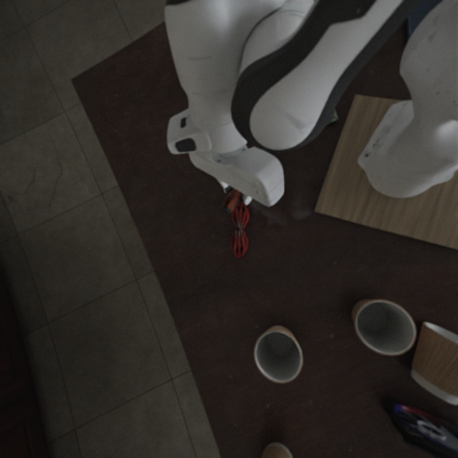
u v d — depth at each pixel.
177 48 0.336
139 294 1.789
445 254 0.694
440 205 0.695
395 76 0.755
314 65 0.256
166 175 0.856
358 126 0.748
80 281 1.876
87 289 1.861
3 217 2.026
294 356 0.694
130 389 1.740
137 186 0.871
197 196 0.830
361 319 0.710
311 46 0.248
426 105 0.430
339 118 0.771
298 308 0.744
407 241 0.711
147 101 0.890
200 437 1.635
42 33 2.095
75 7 2.062
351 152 0.744
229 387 0.760
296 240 0.761
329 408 0.711
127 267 1.823
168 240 0.835
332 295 0.731
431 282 0.694
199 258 0.810
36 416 1.736
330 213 0.739
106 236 1.873
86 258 1.884
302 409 0.722
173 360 1.705
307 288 0.744
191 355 0.788
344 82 0.269
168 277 0.823
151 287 1.778
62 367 1.837
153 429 1.690
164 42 0.896
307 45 0.248
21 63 2.107
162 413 1.689
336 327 0.722
